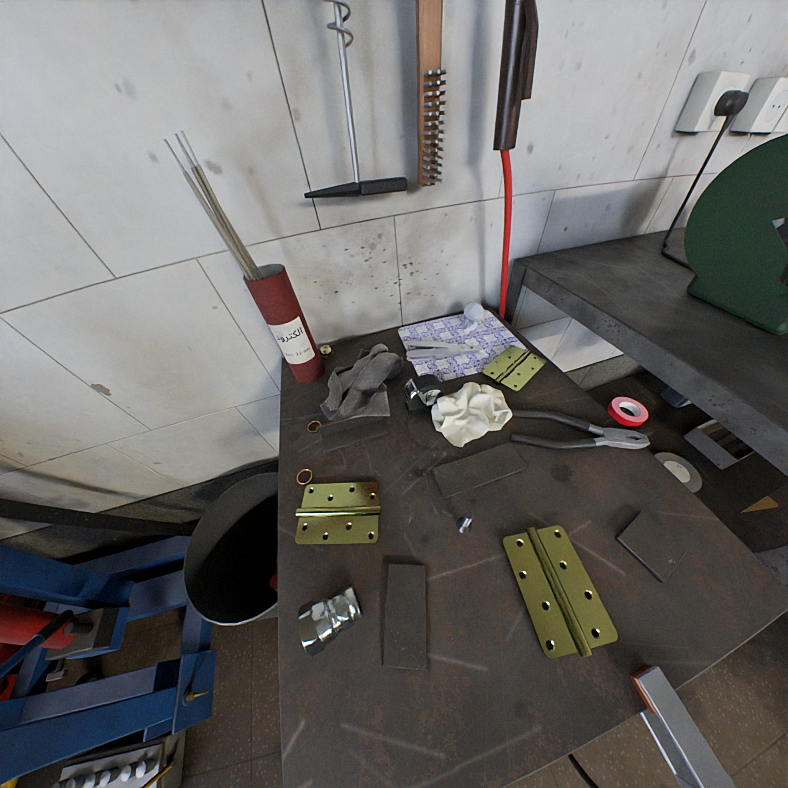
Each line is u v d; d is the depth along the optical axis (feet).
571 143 1.321
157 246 1.140
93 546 2.819
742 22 1.054
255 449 2.432
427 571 0.839
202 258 1.234
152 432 1.915
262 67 0.852
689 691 1.989
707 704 1.912
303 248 1.343
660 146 1.445
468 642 0.706
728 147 1.552
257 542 2.800
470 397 1.284
